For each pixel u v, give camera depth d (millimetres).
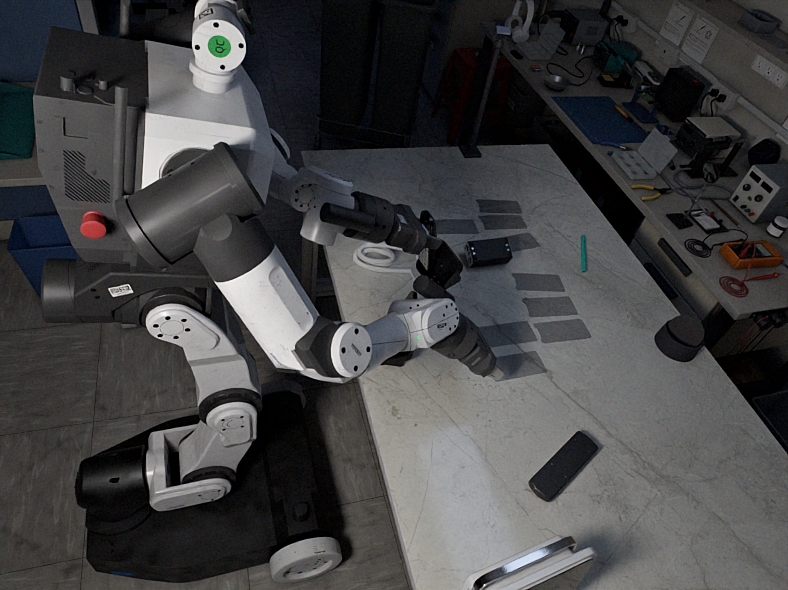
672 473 1136
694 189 2001
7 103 1811
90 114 683
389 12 2574
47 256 2025
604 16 2948
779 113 2114
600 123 2249
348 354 777
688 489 1115
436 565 953
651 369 1321
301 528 1528
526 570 850
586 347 1342
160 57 806
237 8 721
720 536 1054
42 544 1604
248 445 1451
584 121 2242
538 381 1253
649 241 1925
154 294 991
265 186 827
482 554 976
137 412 1929
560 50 2728
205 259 674
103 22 3805
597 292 1482
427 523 1001
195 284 979
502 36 1585
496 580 835
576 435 1146
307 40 4156
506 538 1001
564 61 2641
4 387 1926
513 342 1322
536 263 1530
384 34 2653
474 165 1826
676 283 1828
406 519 1001
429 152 1844
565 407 1214
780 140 2123
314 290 2142
